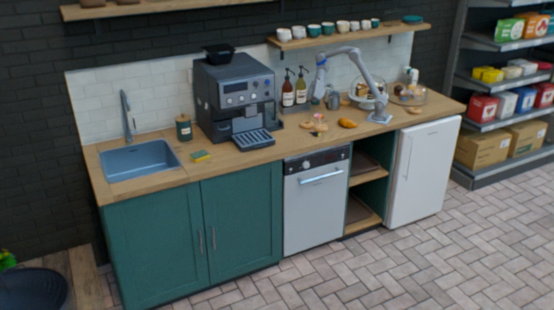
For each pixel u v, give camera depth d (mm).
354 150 3413
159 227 2455
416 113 3038
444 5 3496
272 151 2600
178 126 2649
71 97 2509
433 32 3567
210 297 2856
